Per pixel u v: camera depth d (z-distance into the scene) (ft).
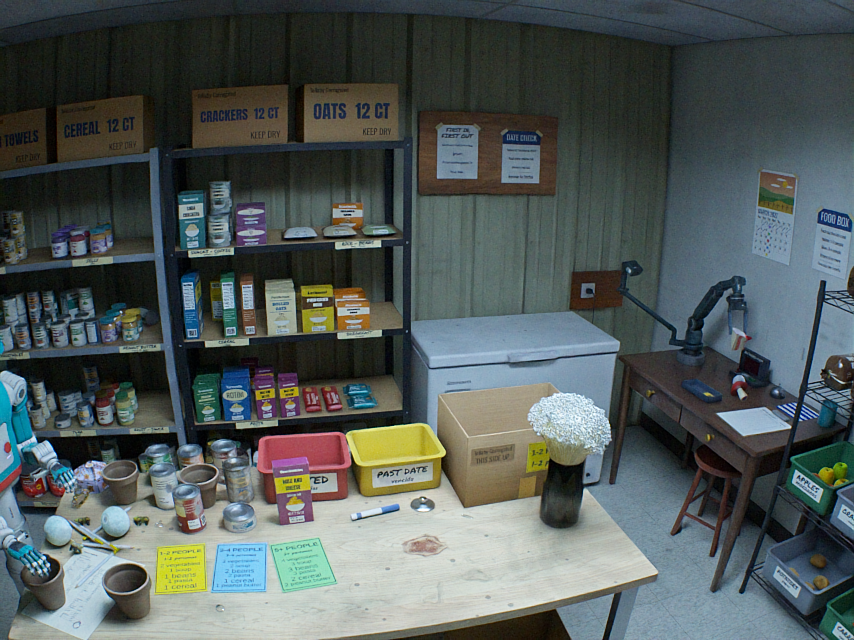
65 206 8.850
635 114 10.984
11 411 4.556
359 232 9.497
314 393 10.052
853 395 5.950
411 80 9.747
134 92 8.688
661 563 8.531
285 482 4.913
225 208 8.677
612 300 11.875
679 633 7.041
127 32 8.337
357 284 10.568
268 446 5.795
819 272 7.834
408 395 9.732
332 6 8.598
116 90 8.532
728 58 9.140
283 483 4.909
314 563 4.553
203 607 3.942
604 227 11.517
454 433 5.525
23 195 8.624
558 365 9.695
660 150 11.307
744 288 9.580
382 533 4.993
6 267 7.502
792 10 6.121
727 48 9.108
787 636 6.621
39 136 7.359
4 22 6.162
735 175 9.501
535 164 10.653
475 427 6.210
